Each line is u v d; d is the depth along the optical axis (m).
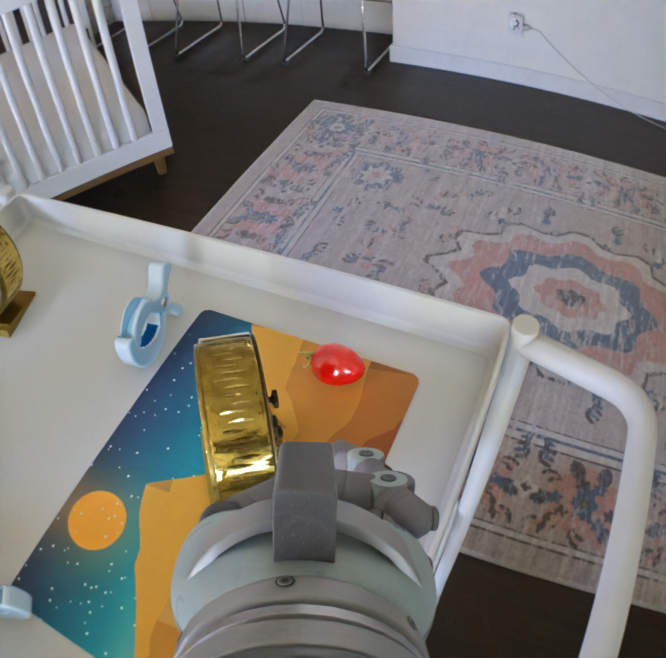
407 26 2.460
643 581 1.013
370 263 1.689
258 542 0.136
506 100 2.314
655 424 0.339
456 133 2.136
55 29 1.412
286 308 0.508
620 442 1.236
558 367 0.397
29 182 1.706
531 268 1.629
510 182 1.909
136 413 0.445
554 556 1.083
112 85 1.865
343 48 2.770
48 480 0.410
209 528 0.151
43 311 0.532
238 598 0.110
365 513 0.145
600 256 1.644
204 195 1.989
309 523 0.126
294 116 2.311
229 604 0.109
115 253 0.579
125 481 0.405
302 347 0.476
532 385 1.368
